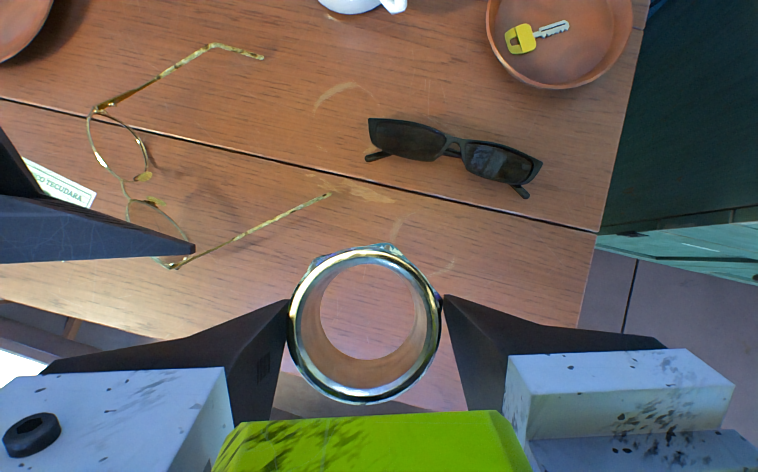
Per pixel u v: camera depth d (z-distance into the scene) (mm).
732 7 516
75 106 326
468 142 286
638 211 624
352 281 309
